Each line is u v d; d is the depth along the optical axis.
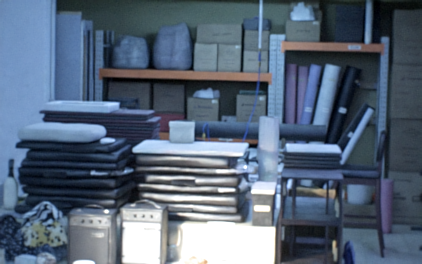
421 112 10.507
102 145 5.215
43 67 9.971
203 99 10.881
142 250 4.890
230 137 9.547
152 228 4.873
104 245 4.715
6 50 9.997
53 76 10.276
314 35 10.681
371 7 10.608
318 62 11.270
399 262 8.862
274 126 5.566
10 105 10.039
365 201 10.406
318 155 4.894
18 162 10.078
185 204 5.204
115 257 4.845
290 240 4.764
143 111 5.827
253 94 10.856
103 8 11.477
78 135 5.241
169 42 10.911
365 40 10.659
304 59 11.284
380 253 9.028
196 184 5.159
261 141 5.584
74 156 5.225
